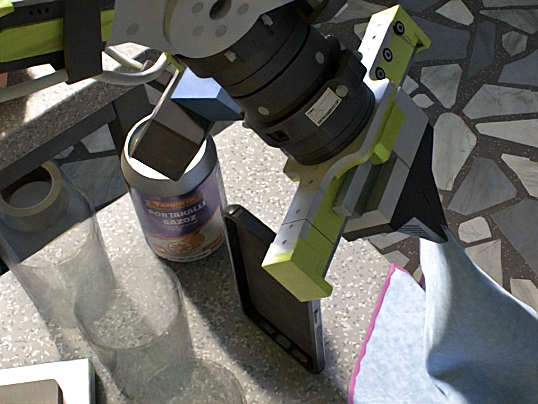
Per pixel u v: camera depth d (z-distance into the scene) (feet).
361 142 1.924
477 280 2.256
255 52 1.794
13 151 3.046
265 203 2.862
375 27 2.169
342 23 6.746
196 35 1.660
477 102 6.369
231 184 2.900
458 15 6.713
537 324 2.481
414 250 5.900
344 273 2.741
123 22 1.567
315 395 2.581
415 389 2.568
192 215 2.582
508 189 6.054
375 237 5.954
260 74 1.854
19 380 2.589
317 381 2.599
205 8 1.628
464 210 6.004
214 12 1.673
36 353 2.686
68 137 3.262
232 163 2.934
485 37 6.611
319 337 2.428
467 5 6.752
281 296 2.472
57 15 1.463
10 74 3.099
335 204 1.926
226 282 2.751
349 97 1.889
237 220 2.260
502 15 6.689
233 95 1.916
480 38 6.610
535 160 6.142
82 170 6.310
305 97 1.887
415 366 2.597
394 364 2.603
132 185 2.519
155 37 1.631
